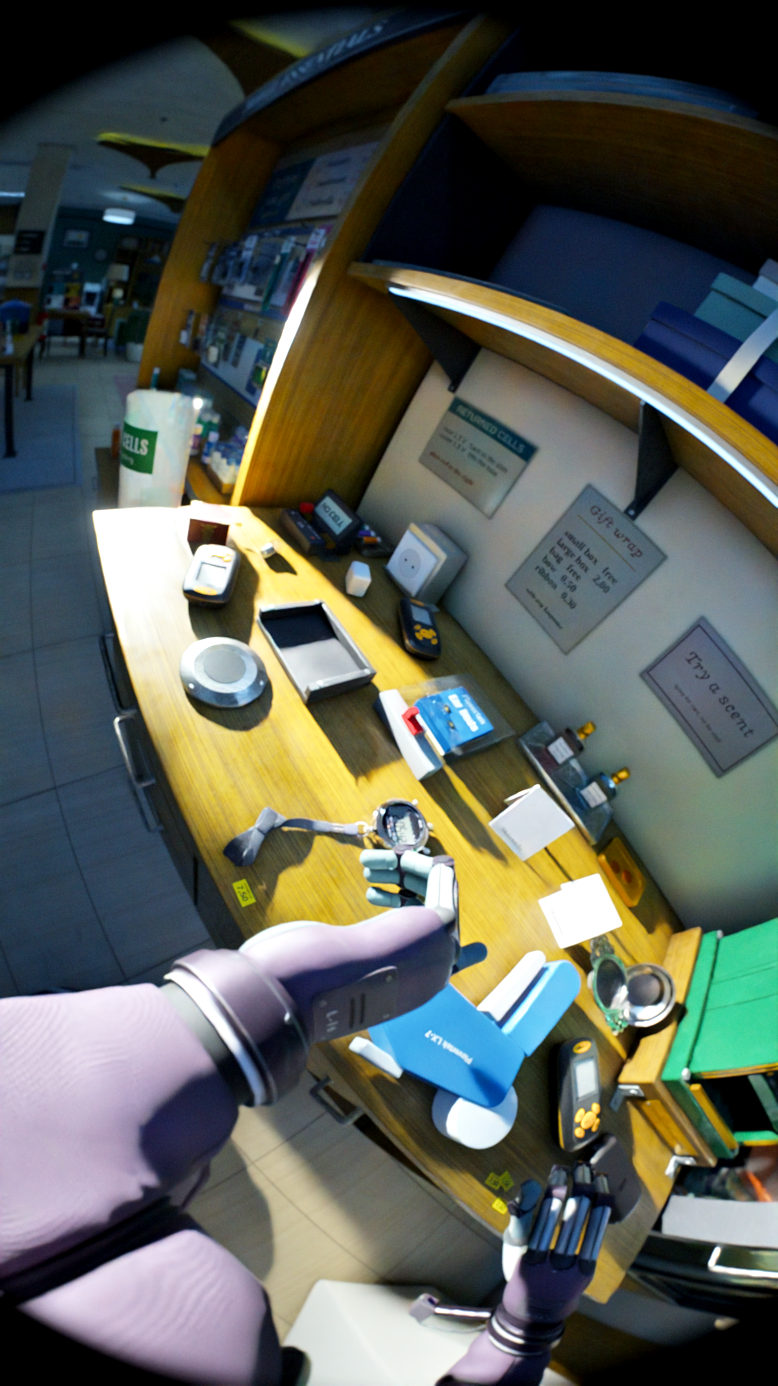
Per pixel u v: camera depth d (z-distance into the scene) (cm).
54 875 78.5
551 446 47.6
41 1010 6.2
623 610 48.0
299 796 35.9
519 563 57.9
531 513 53.7
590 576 50.0
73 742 102.5
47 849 81.2
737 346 15.4
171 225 333.1
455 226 31.0
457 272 39.0
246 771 34.8
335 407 57.1
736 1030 23.1
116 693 41.4
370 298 40.9
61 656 115.6
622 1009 32.1
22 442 171.8
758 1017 22.2
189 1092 6.5
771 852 37.2
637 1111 25.7
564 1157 20.7
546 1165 19.9
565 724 59.4
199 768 32.7
